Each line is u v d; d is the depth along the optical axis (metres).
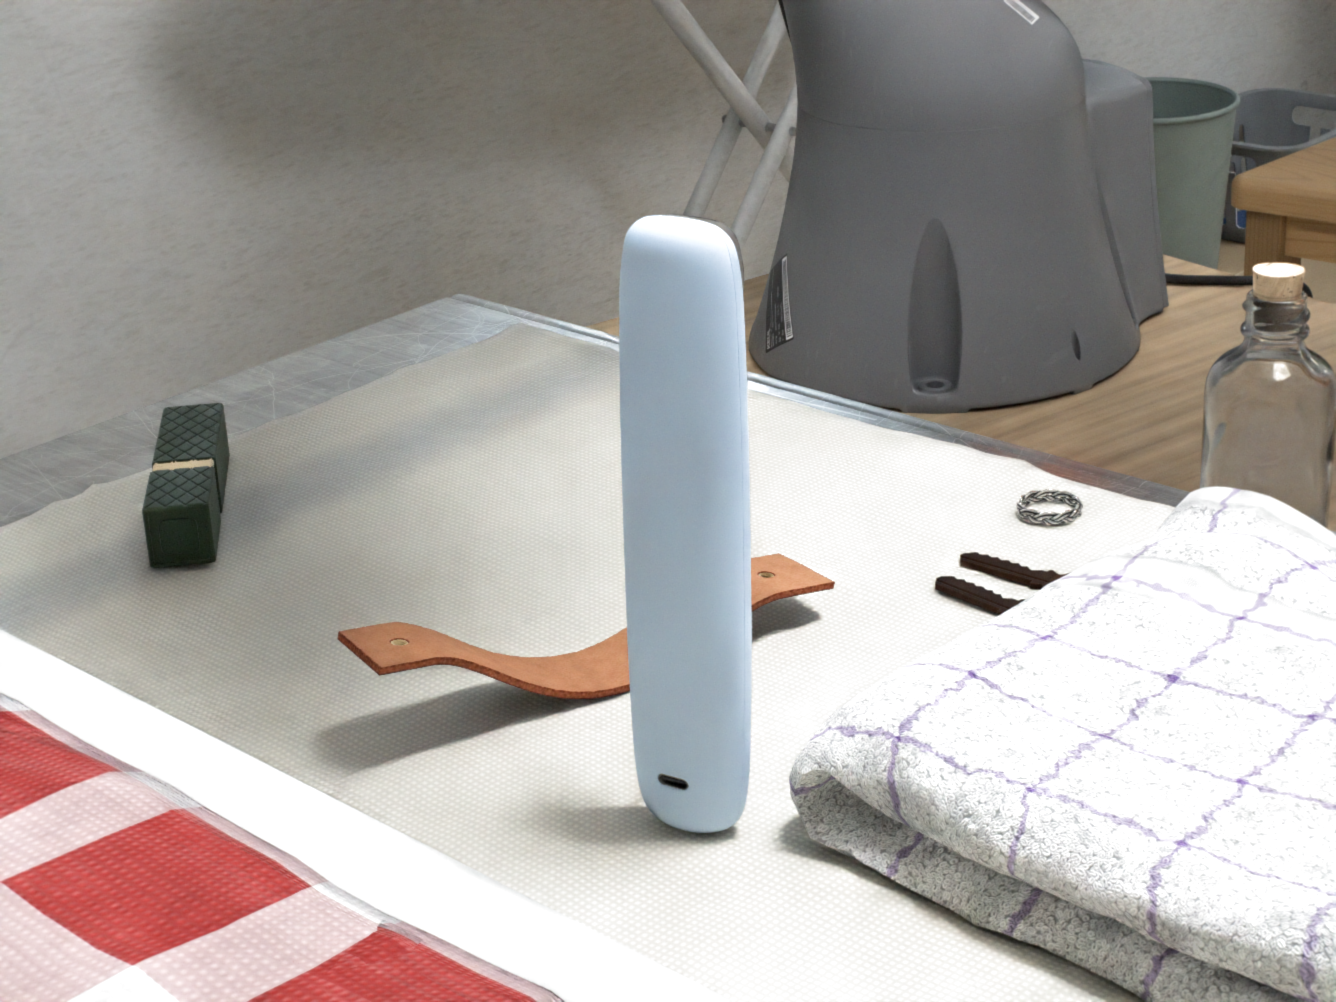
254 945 0.234
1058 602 0.660
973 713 0.592
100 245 2.311
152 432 0.904
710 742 0.593
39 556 0.798
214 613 0.749
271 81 2.416
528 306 2.772
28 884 0.244
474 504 0.818
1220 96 3.425
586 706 0.680
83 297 2.311
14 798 0.261
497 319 1.005
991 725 0.588
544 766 0.648
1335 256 2.350
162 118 2.328
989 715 0.593
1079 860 0.538
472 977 0.227
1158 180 3.315
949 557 0.760
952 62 1.307
